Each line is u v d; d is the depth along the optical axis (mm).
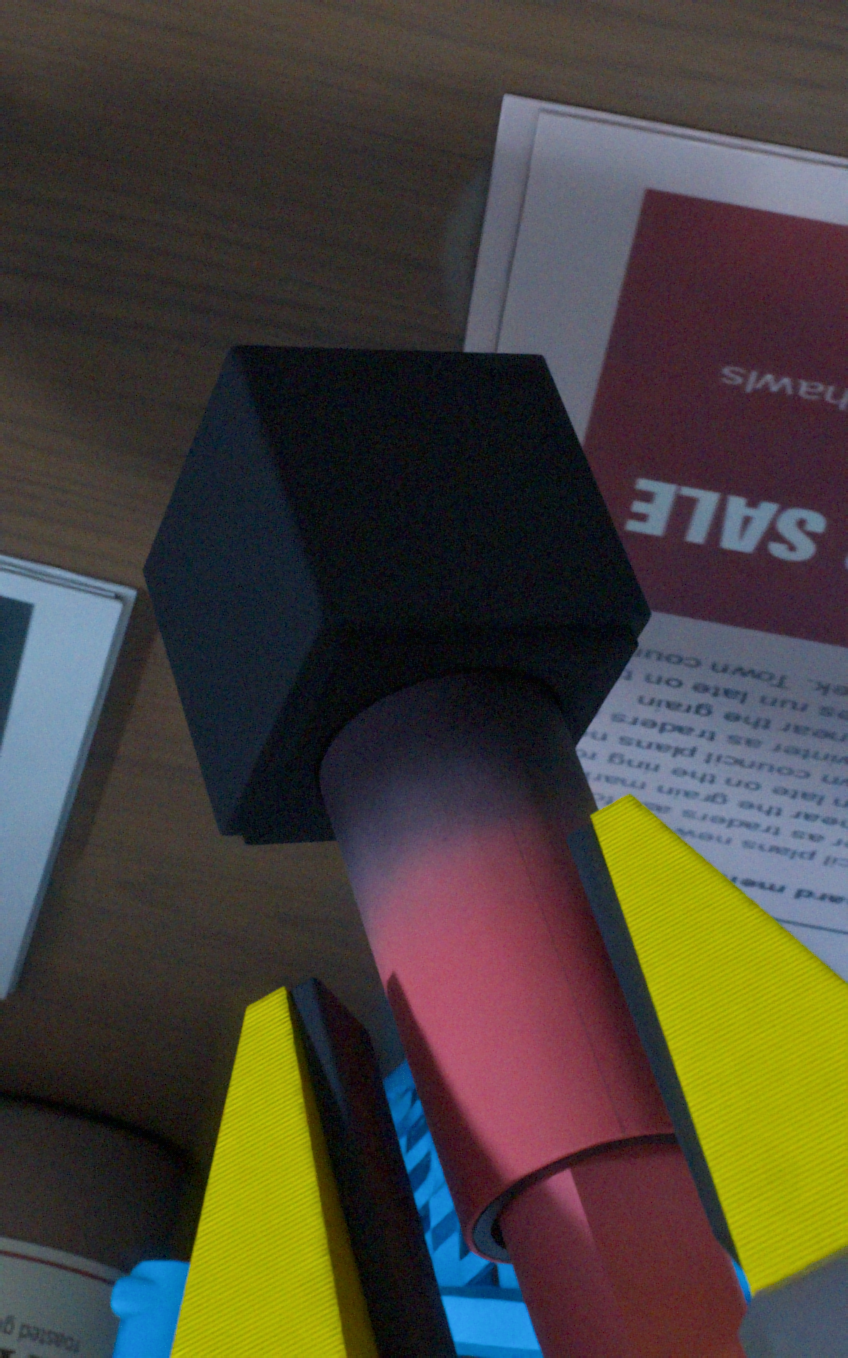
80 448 374
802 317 318
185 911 519
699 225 306
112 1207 631
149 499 384
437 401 180
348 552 169
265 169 313
